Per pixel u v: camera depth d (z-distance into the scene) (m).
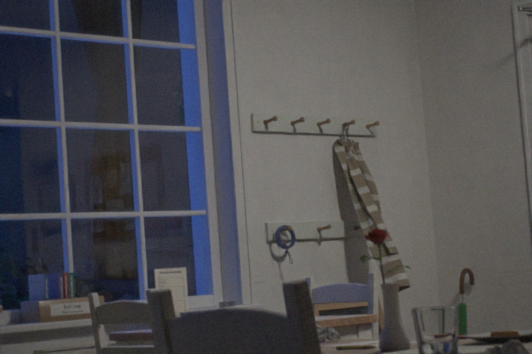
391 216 6.154
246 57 5.615
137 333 4.390
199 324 1.826
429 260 6.310
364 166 5.927
